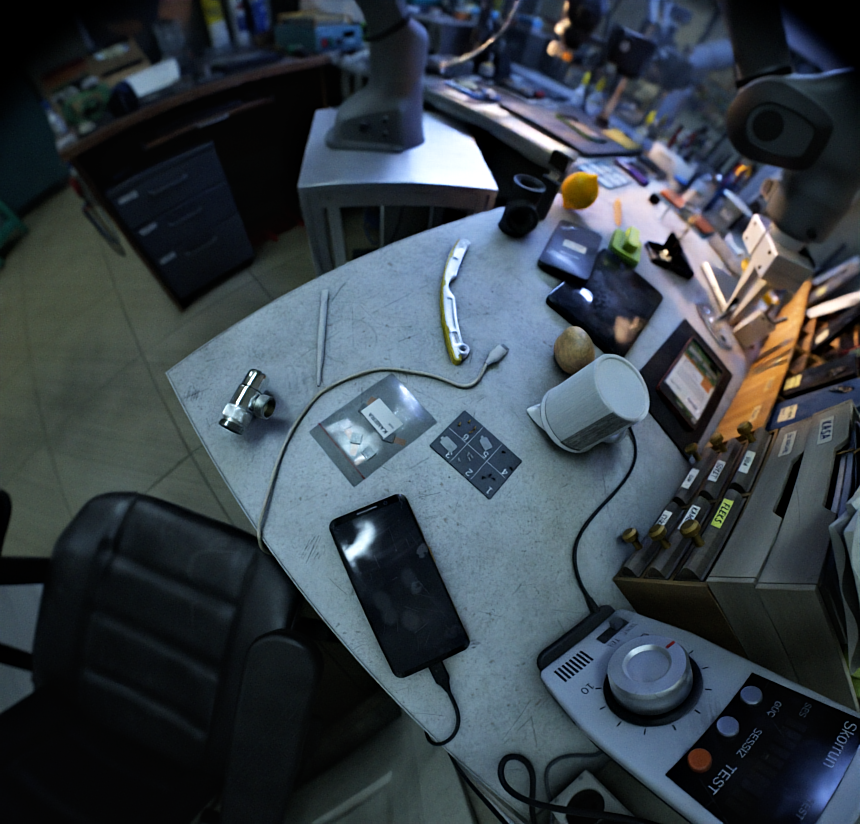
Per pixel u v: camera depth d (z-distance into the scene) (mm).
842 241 368
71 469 869
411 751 492
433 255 342
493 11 429
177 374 269
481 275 344
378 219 1177
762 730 103
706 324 396
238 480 259
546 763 240
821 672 114
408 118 417
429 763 416
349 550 251
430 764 412
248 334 288
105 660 390
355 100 385
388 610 246
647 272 404
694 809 92
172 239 788
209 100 527
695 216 403
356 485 272
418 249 341
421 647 243
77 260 1048
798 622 120
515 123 488
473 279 341
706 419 349
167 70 414
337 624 246
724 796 88
